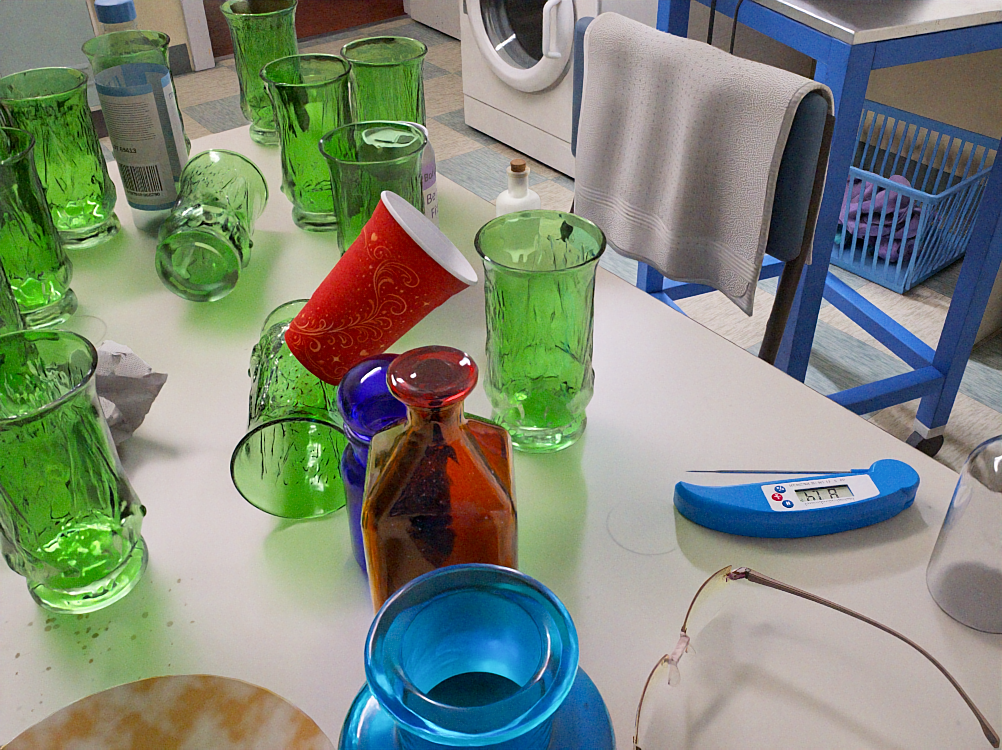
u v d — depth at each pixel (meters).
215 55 3.682
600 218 1.271
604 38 1.148
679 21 1.547
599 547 0.589
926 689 0.504
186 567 0.580
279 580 0.571
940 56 1.226
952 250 2.372
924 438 1.705
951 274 2.285
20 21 2.718
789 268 1.088
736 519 0.587
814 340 2.071
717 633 0.535
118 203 0.983
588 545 0.590
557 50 2.501
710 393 0.712
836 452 0.656
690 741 0.481
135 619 0.549
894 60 1.202
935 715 0.491
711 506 0.591
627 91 1.157
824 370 1.982
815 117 0.965
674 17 1.539
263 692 0.484
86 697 0.483
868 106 2.472
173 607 0.556
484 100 2.915
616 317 0.797
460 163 2.842
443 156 2.885
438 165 2.833
